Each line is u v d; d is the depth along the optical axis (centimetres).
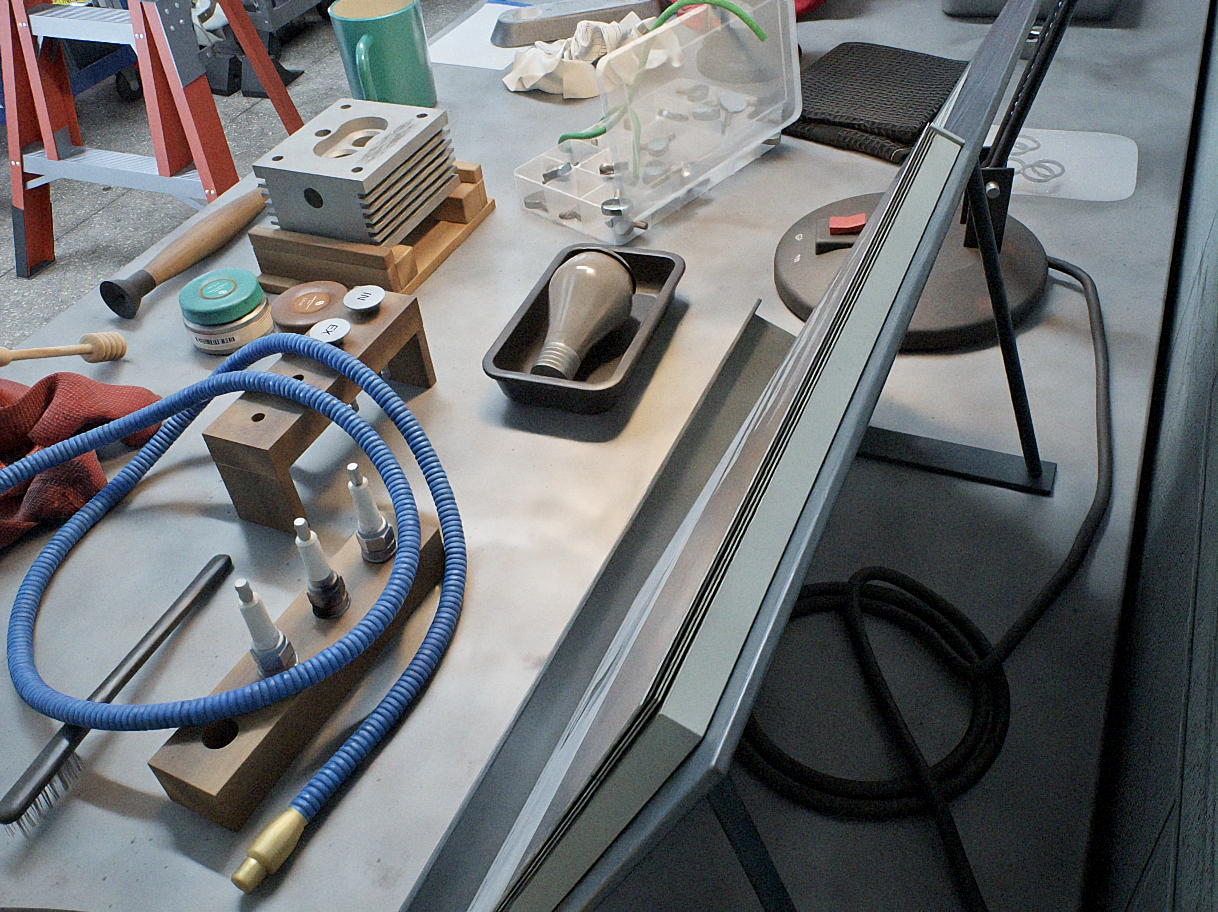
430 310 78.2
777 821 46.3
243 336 75.7
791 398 23.3
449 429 67.9
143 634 57.6
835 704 50.3
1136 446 61.1
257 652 49.6
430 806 48.4
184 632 57.4
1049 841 44.6
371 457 58.2
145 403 69.1
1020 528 57.4
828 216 77.9
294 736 50.3
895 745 48.5
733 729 16.5
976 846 44.7
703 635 18.9
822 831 45.8
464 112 102.9
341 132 81.1
